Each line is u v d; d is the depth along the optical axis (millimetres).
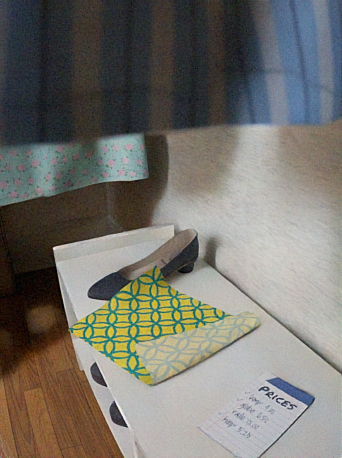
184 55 127
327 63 147
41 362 981
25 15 85
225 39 136
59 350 1036
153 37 115
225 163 686
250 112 148
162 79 124
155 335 568
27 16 85
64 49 97
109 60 108
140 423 404
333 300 485
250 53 141
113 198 1467
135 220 1258
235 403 422
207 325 586
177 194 910
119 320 605
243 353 521
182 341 551
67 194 1470
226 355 520
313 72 146
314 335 534
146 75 119
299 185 514
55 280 1422
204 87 137
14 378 907
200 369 495
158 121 129
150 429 395
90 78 107
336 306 480
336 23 142
